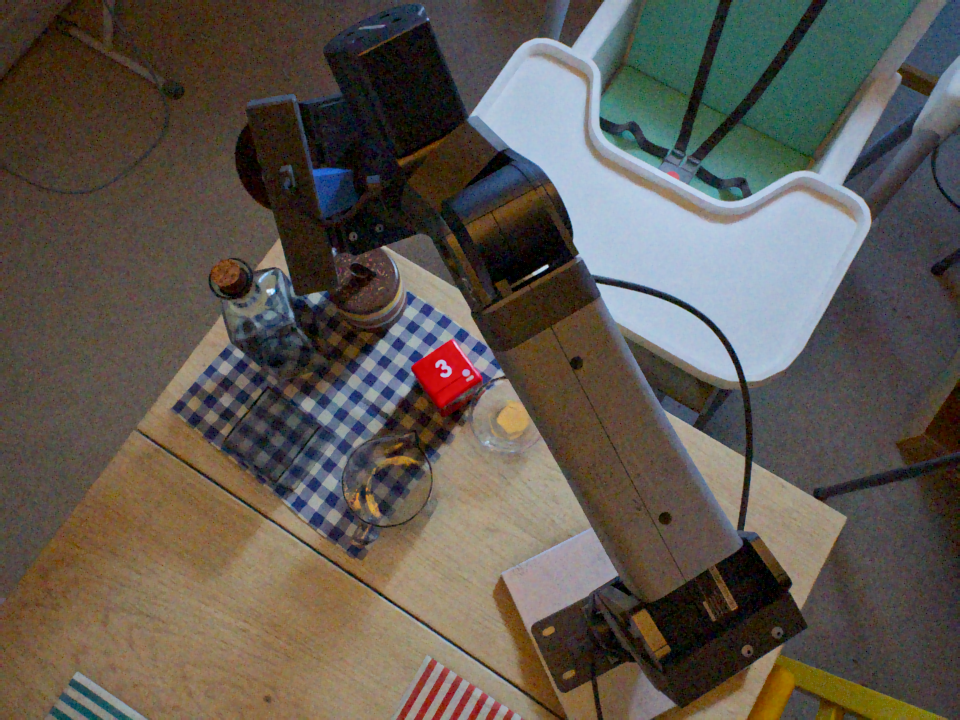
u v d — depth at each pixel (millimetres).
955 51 1856
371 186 464
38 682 839
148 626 851
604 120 1170
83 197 1822
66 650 847
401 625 843
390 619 845
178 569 866
